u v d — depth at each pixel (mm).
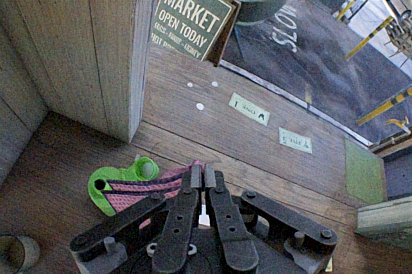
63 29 281
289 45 2719
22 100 426
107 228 96
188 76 750
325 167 790
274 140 756
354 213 751
